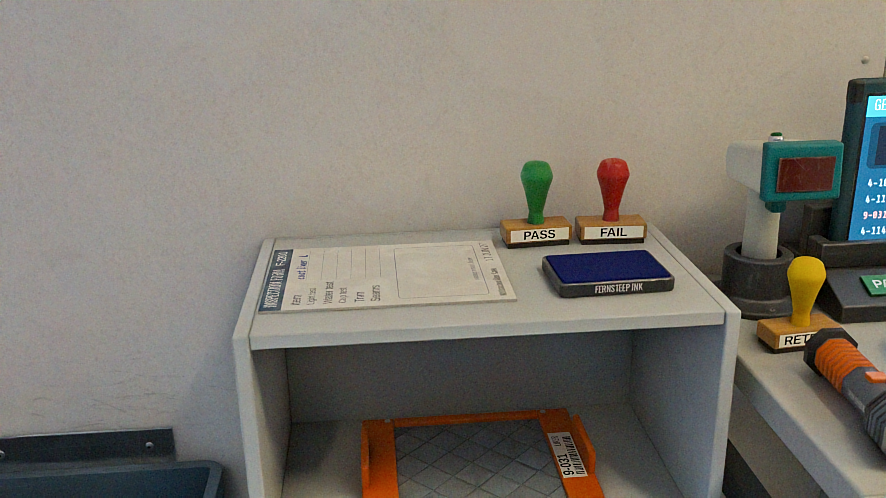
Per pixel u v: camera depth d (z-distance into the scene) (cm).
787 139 78.0
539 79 81.3
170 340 86.9
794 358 71.4
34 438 88.8
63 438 89.1
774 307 78.8
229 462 92.1
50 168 80.2
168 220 82.8
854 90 76.7
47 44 76.6
